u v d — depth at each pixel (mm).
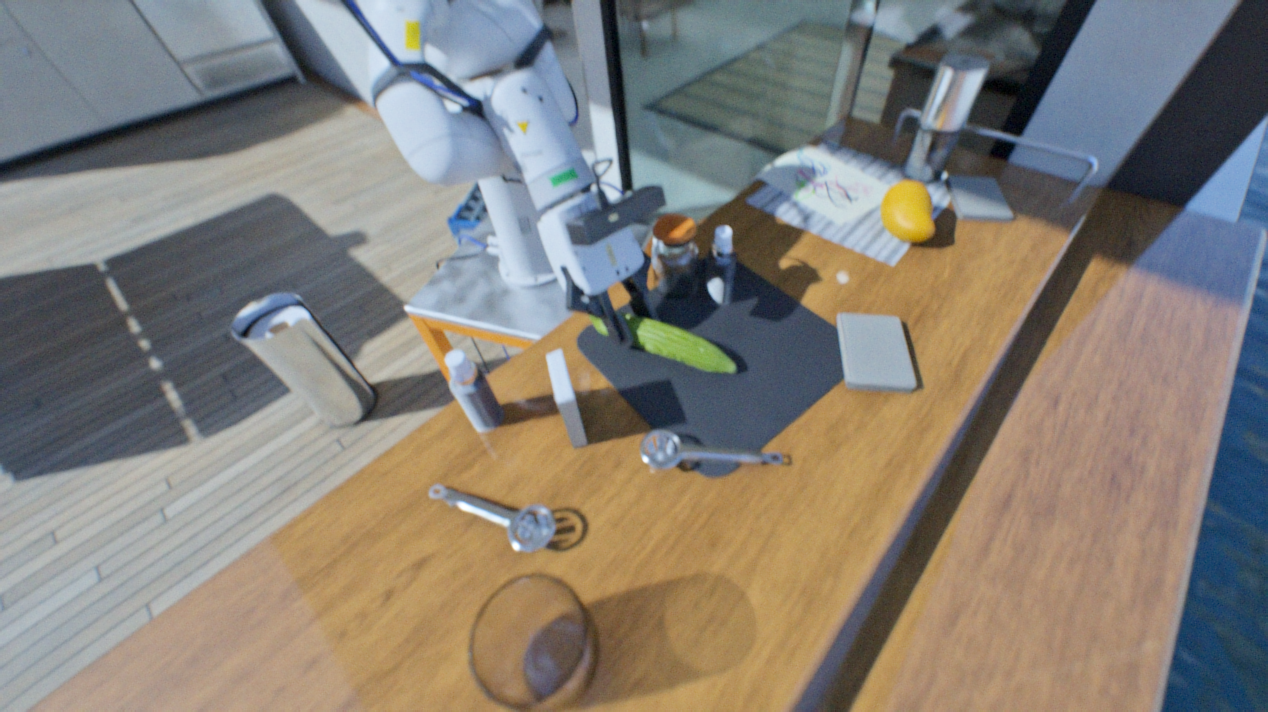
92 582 1305
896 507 471
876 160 884
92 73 2834
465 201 1976
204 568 1313
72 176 2758
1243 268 745
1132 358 646
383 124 3046
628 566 447
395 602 436
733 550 452
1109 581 475
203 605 443
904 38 3592
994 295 651
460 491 503
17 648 1209
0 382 1781
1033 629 452
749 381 575
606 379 588
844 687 429
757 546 454
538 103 511
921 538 509
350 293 2015
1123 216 842
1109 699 418
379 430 1571
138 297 2056
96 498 1463
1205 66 752
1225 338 661
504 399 577
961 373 570
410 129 491
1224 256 765
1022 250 707
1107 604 463
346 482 515
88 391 1734
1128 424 584
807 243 740
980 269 685
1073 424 587
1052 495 532
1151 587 471
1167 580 474
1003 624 455
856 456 508
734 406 553
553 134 519
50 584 1307
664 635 410
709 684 386
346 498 504
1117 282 739
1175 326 678
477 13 627
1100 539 501
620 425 546
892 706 419
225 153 2876
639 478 504
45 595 1289
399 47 475
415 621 425
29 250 2309
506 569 450
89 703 400
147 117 3115
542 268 845
